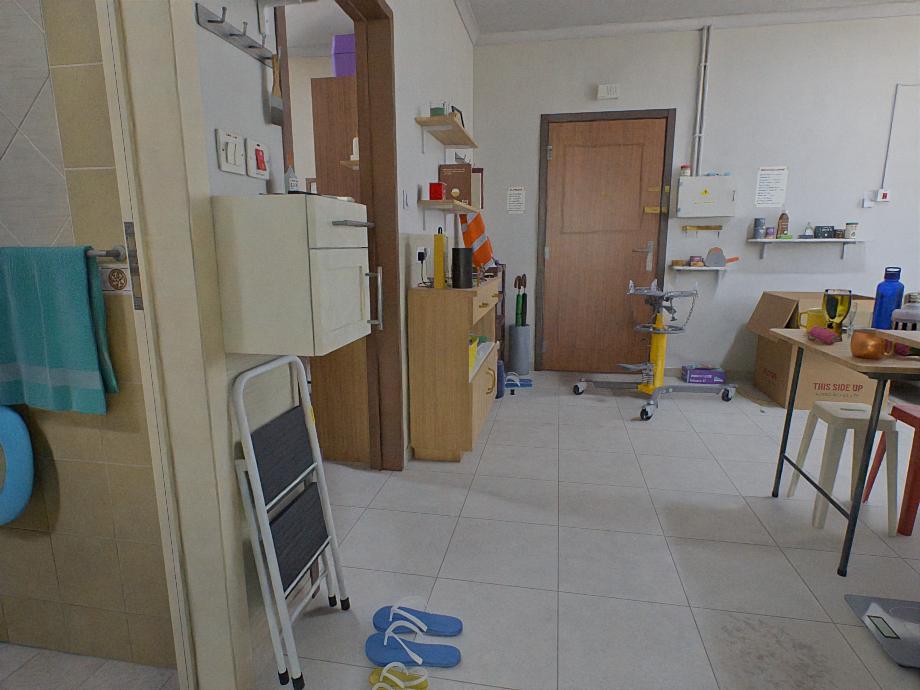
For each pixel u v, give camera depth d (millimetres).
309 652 1422
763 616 1557
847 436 3003
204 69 1070
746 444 2886
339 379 2592
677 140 4011
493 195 4338
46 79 1112
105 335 1167
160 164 1025
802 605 1604
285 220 1080
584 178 4186
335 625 1522
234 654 1232
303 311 1111
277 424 1343
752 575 1749
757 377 3990
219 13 1111
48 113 1126
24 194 1175
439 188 2672
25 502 1271
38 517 1349
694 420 3278
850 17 3654
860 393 3396
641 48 3937
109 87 1014
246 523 1272
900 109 3715
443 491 2344
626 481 2440
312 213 1068
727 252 4096
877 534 1993
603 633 1490
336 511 2170
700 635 1482
